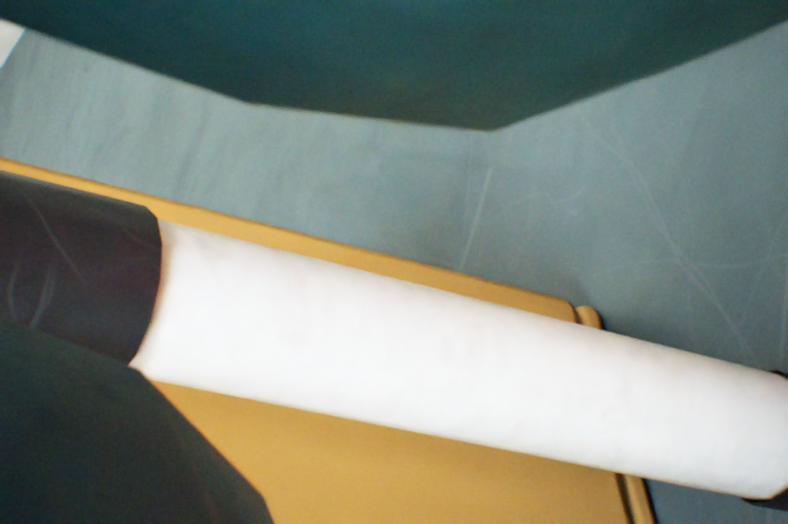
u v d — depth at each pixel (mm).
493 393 168
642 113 257
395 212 312
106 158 442
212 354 156
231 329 156
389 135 320
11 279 146
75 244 149
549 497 226
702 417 178
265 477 205
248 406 211
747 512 220
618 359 175
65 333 150
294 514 204
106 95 452
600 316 255
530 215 276
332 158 337
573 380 171
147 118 424
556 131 275
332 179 335
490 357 167
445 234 296
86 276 149
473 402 167
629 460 178
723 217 236
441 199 300
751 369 187
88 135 457
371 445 216
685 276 240
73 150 465
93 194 156
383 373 163
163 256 154
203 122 395
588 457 176
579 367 172
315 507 206
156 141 416
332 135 339
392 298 165
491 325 169
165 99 417
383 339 162
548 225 271
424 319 165
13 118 515
